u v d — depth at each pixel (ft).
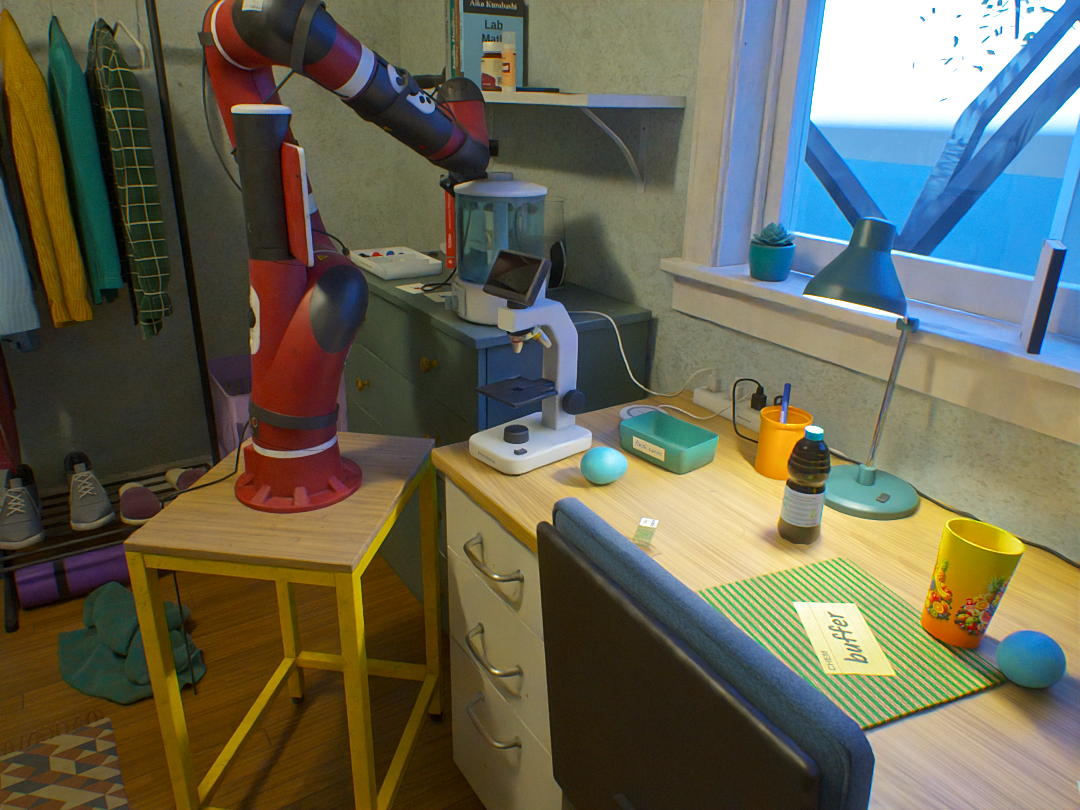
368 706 4.068
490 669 4.145
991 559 2.765
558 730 3.166
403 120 4.206
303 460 4.147
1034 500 3.687
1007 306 3.948
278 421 4.030
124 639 6.251
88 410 7.907
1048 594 3.264
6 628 6.576
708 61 4.813
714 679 2.101
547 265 3.898
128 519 7.167
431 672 5.605
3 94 6.544
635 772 2.629
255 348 4.002
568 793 3.246
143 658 6.041
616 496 3.979
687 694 2.203
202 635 6.615
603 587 2.505
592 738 2.879
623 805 2.716
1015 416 3.645
